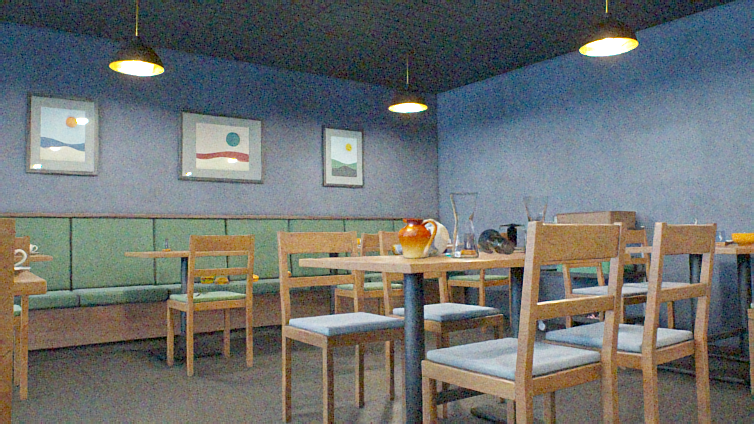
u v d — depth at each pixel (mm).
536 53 5451
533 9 4392
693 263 3457
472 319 2821
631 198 4924
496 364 1659
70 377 3614
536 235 1526
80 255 4601
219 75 5435
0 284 866
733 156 4279
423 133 6818
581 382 1738
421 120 6809
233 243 3773
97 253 4673
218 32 4783
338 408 2874
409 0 4194
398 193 6571
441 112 6886
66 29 4670
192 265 3622
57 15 4380
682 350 2099
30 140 4520
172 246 5015
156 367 3866
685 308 4547
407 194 6644
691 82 4532
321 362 3950
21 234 4395
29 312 4050
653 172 4771
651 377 1887
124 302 4391
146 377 3586
